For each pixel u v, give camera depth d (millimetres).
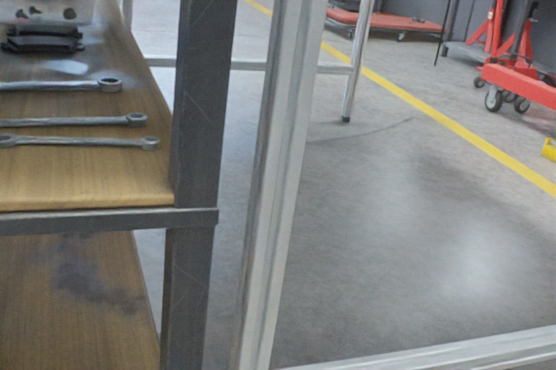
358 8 4539
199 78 426
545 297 1251
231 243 1300
